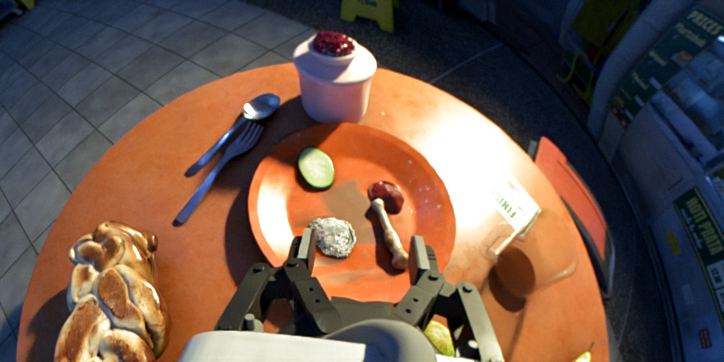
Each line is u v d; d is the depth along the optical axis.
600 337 0.211
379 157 0.343
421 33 0.945
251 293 0.176
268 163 0.380
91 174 0.504
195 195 0.429
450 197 0.296
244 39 1.281
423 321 0.143
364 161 0.354
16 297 1.528
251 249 0.401
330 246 0.357
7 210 1.644
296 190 0.382
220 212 0.420
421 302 0.133
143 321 0.365
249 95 0.425
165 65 1.418
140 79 1.458
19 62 1.930
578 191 0.356
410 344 0.051
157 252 0.444
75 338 0.390
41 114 1.685
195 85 1.337
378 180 0.347
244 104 0.426
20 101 1.797
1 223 1.646
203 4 1.409
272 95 0.401
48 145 1.609
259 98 0.408
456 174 0.314
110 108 1.494
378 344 0.061
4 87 1.920
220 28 1.340
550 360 0.254
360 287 0.338
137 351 0.362
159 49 1.452
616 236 0.493
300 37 1.179
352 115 0.348
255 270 0.188
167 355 0.423
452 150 0.315
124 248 0.388
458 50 0.866
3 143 1.770
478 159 0.300
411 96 0.337
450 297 0.141
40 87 1.748
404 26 0.980
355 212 0.355
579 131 0.509
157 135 0.470
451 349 0.266
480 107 0.854
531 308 0.270
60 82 1.683
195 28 1.395
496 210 0.292
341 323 0.137
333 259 0.360
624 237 0.433
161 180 0.456
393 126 0.347
